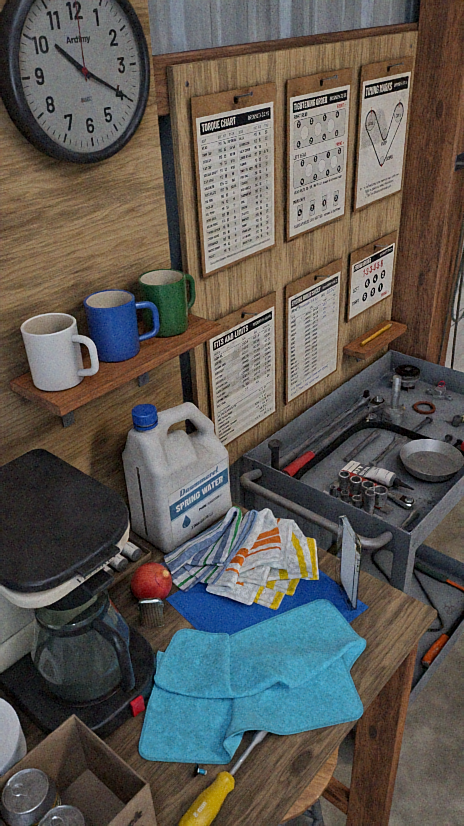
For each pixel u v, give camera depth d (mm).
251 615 1172
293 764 946
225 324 1418
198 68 1147
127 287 1193
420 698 2028
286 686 1040
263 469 1598
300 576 1224
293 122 1367
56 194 1023
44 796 794
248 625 1154
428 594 2198
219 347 1427
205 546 1272
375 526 1431
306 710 1014
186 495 1270
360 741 1429
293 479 1542
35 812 785
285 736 982
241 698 1024
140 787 825
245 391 1553
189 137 1183
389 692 1289
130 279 1192
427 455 1689
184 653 1105
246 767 945
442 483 1618
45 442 1168
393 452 1731
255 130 1290
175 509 1260
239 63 1215
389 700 1299
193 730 993
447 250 1872
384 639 1120
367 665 1079
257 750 966
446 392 1971
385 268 1872
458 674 2092
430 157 1755
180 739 982
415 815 1745
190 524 1311
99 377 1066
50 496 937
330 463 1702
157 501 1234
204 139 1198
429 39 1632
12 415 1097
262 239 1415
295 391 1722
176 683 1054
